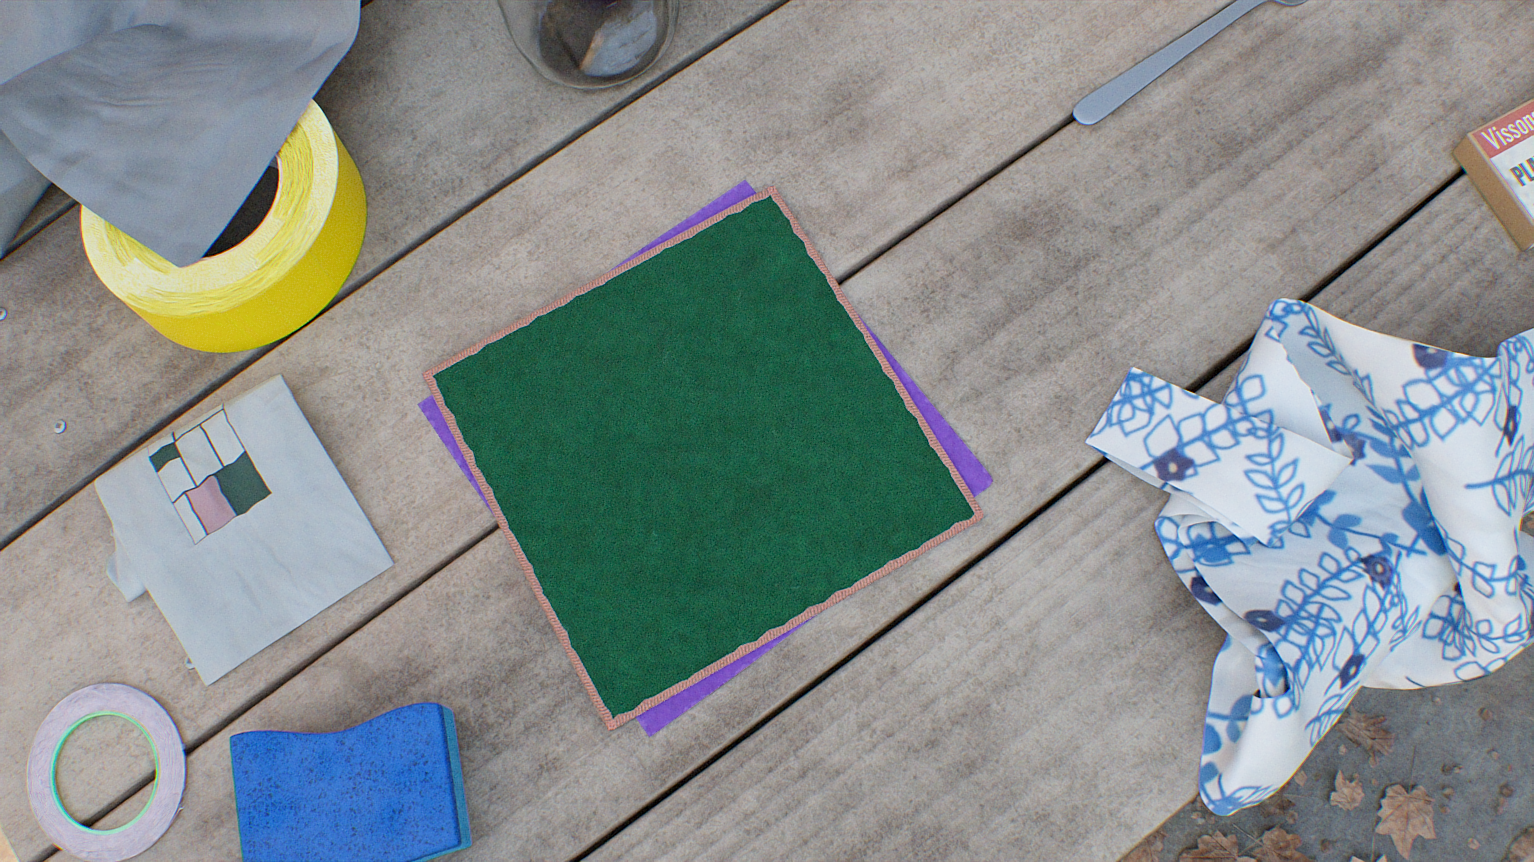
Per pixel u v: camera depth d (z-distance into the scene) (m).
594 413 0.657
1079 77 0.705
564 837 0.603
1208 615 0.621
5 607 0.643
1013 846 0.595
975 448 0.649
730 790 0.607
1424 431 0.572
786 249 0.678
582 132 0.712
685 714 0.617
